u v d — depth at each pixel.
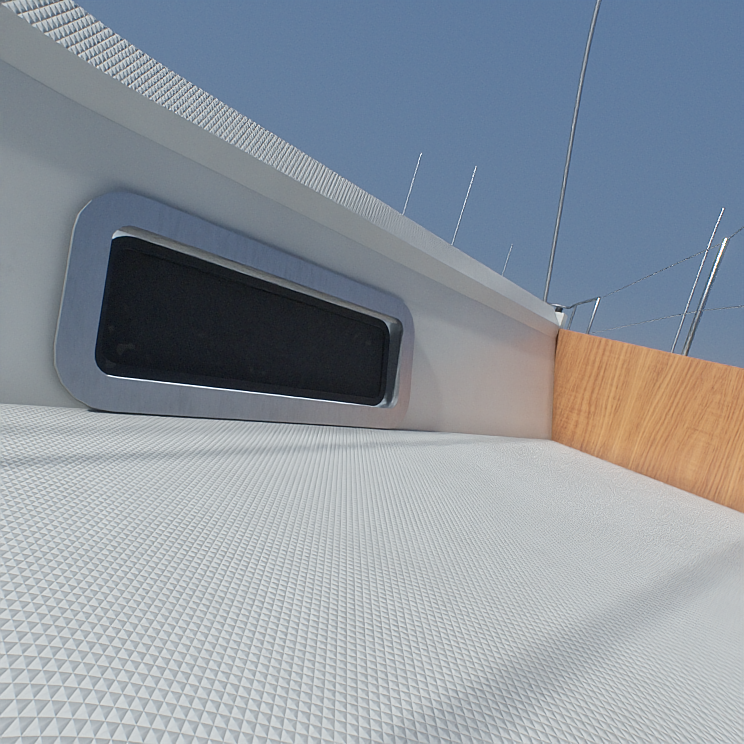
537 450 0.998
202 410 0.504
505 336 1.061
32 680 0.164
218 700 0.171
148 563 0.236
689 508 0.854
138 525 0.267
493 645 0.255
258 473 0.398
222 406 0.522
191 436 0.440
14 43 0.399
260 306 0.594
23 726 0.152
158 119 0.475
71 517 0.256
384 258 0.746
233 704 0.171
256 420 0.563
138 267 0.484
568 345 1.261
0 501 0.253
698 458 1.051
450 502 0.474
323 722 0.175
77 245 0.417
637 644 0.305
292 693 0.183
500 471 0.687
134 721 0.157
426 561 0.329
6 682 0.162
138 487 0.312
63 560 0.220
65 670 0.168
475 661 0.236
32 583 0.202
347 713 0.182
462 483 0.559
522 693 0.224
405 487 0.478
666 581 0.437
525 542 0.426
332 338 0.687
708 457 1.040
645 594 0.391
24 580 0.203
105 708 0.159
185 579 0.232
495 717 0.204
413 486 0.489
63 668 0.169
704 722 0.258
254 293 0.588
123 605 0.203
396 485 0.475
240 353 0.572
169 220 0.479
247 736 0.162
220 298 0.553
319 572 0.275
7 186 0.390
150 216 0.465
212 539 0.276
